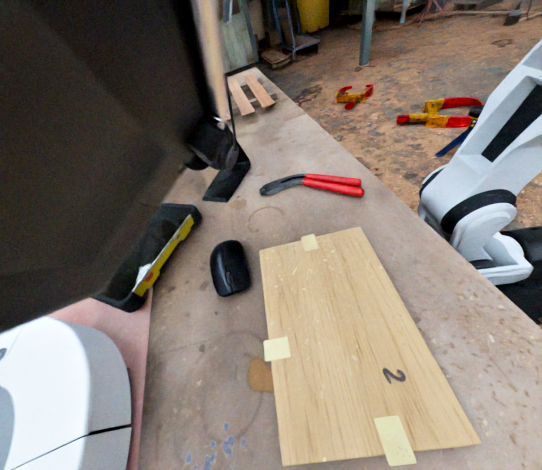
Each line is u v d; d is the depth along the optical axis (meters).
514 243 0.699
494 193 0.456
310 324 0.254
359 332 0.236
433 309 0.242
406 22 3.863
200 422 0.229
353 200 0.378
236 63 4.844
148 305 0.343
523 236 0.692
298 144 0.548
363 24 2.737
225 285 0.306
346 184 0.399
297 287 0.288
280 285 0.296
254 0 5.805
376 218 0.341
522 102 0.411
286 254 0.327
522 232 0.705
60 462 0.178
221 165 0.413
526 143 0.373
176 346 0.289
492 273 0.675
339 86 2.788
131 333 0.318
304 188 0.432
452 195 0.503
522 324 0.215
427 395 0.192
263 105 0.720
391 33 3.719
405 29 3.664
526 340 0.207
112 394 0.227
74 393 0.208
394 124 1.916
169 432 0.230
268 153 0.556
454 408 0.183
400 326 0.230
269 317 0.272
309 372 0.224
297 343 0.245
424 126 1.787
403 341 0.221
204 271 0.360
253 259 0.350
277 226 0.384
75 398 0.205
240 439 0.212
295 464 0.185
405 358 0.212
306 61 3.927
